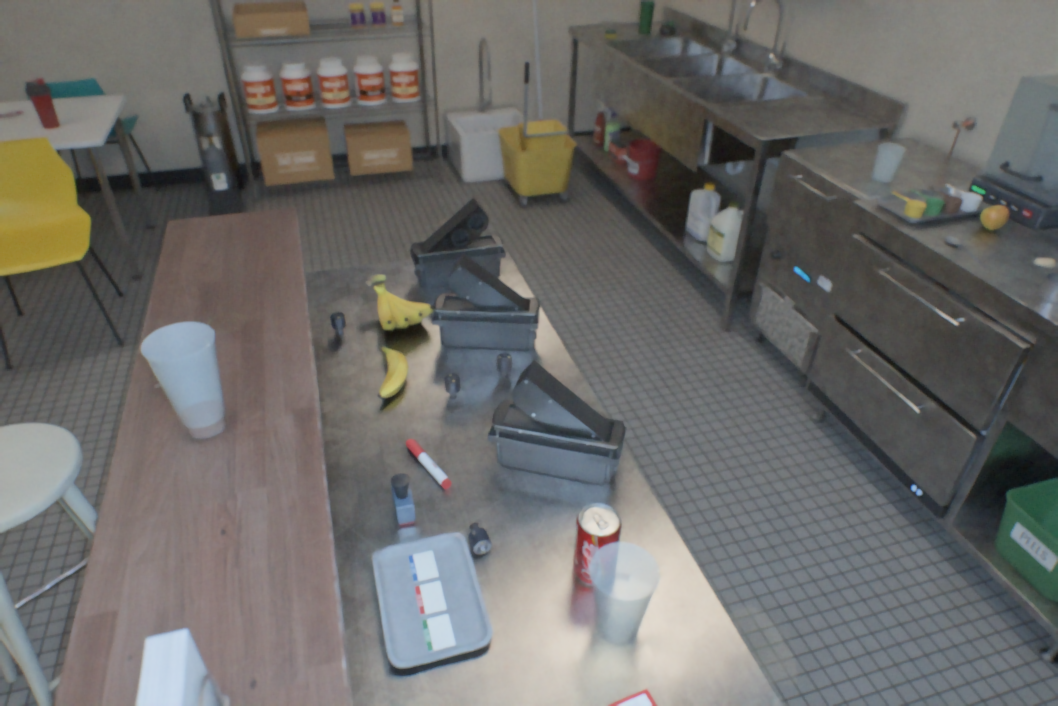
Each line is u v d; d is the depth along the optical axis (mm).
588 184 4690
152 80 4267
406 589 1069
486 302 1533
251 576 876
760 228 3709
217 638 808
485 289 1514
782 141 3345
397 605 1047
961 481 2150
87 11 3984
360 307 1726
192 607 840
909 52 2811
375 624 1025
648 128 3645
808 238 2661
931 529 2333
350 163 4522
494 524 1178
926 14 2708
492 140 4571
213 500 977
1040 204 2092
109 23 4045
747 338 3233
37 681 1583
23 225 3071
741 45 3830
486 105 4866
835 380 2509
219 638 808
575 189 4620
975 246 2017
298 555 903
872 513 2387
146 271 3695
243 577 875
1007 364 1845
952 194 2303
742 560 2226
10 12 3887
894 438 2278
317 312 1706
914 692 1882
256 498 981
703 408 2827
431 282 1794
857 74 3091
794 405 2847
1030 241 2045
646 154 4120
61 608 2068
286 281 1467
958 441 2037
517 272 1874
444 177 4770
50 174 3061
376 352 1574
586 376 2992
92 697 751
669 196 4039
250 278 1476
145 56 4187
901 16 2820
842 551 2257
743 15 3796
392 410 1413
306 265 3760
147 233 4053
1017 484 2131
